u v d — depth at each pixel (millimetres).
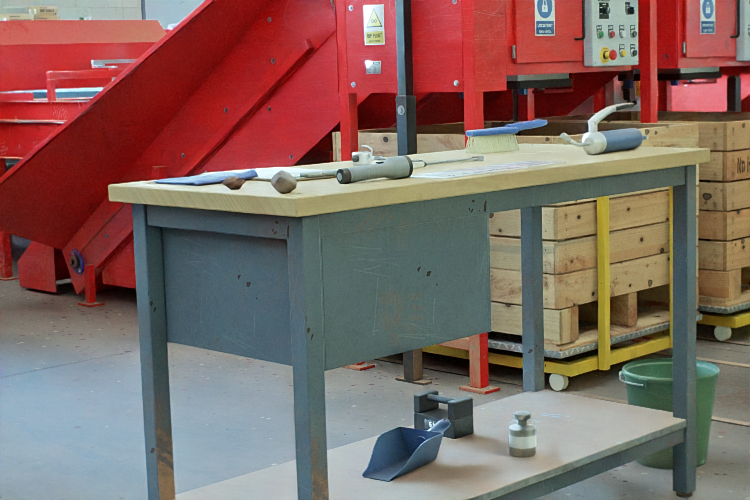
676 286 3562
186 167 6258
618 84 6712
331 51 5560
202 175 3040
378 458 3235
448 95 6702
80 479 3948
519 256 4781
